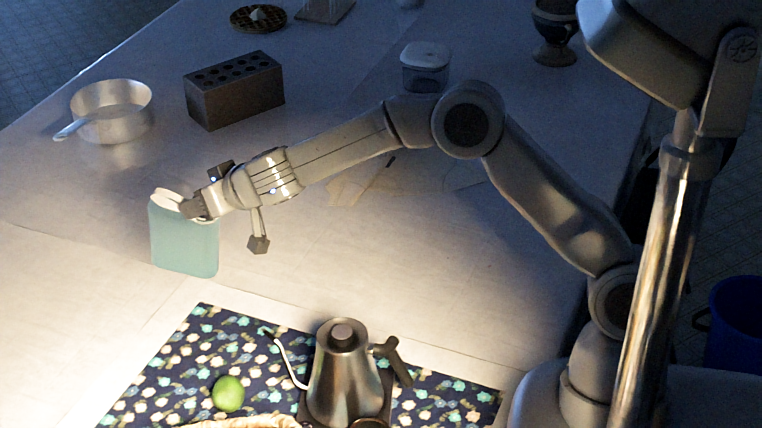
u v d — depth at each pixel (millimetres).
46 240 2032
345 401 1550
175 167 2254
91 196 2161
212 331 1808
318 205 2132
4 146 2328
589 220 1211
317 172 1267
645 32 769
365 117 1237
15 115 3847
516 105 2481
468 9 2946
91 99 2434
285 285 1916
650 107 2499
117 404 1663
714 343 2586
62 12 4615
